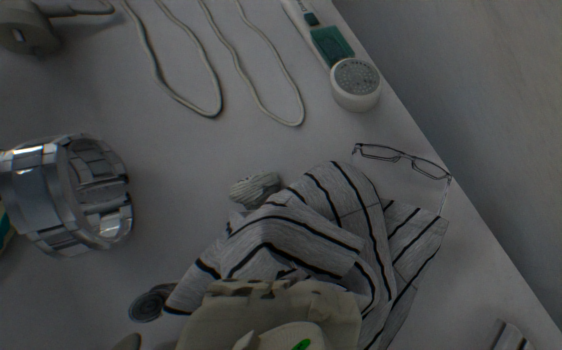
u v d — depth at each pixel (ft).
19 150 0.576
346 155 1.071
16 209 0.549
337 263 0.706
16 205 0.550
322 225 0.714
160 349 0.317
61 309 0.659
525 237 1.716
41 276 0.664
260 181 0.881
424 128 2.572
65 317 0.658
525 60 1.266
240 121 0.960
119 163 0.779
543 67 1.192
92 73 0.839
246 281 0.372
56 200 0.576
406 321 0.955
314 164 1.011
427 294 1.015
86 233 0.612
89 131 0.790
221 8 1.071
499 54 1.401
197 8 1.033
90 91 0.822
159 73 0.911
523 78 1.312
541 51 1.175
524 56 1.264
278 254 0.609
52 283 0.667
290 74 1.092
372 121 1.167
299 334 0.258
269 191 0.892
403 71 2.573
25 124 0.742
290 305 0.334
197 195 0.840
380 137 1.157
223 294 0.340
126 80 0.867
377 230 0.919
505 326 1.041
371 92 1.015
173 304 0.547
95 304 0.684
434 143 2.481
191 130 0.892
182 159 0.856
